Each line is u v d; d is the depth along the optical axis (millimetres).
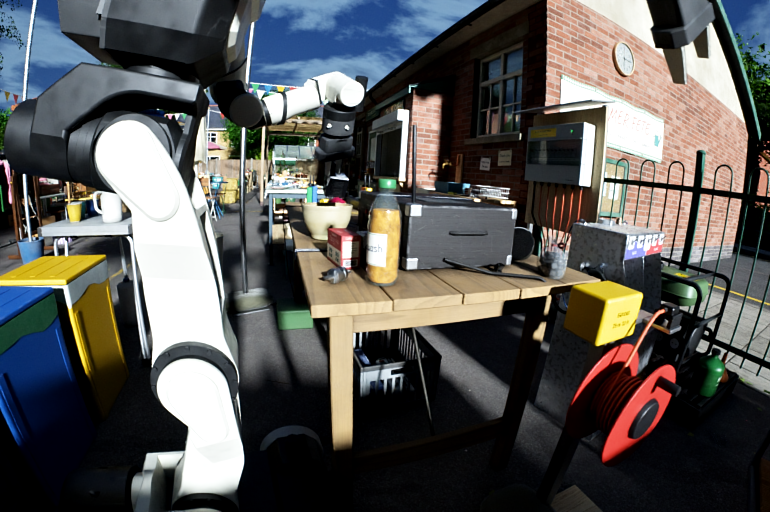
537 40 2887
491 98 3901
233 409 462
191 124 403
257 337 1823
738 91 4585
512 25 3206
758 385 1258
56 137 297
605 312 557
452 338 2002
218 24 342
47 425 620
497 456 983
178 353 426
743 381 1316
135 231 361
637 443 569
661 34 301
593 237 1108
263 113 705
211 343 459
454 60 4468
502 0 2804
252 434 1084
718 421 1069
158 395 402
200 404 423
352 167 10233
